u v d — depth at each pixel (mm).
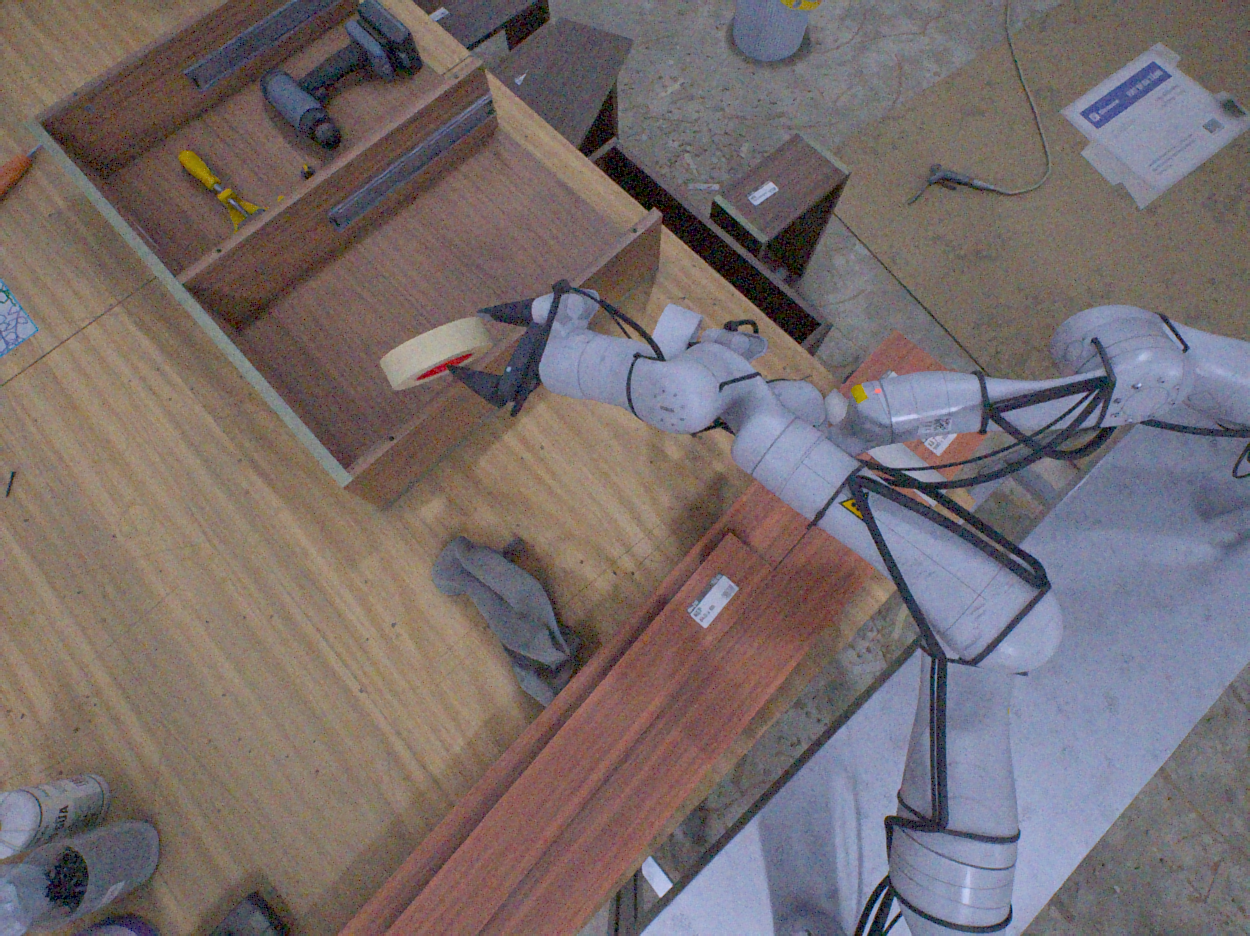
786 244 1858
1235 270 1911
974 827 515
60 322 1109
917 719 583
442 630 953
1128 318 623
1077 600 943
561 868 799
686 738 840
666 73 2162
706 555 909
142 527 1004
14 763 908
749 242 1487
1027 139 2056
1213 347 653
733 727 843
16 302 1120
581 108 1541
